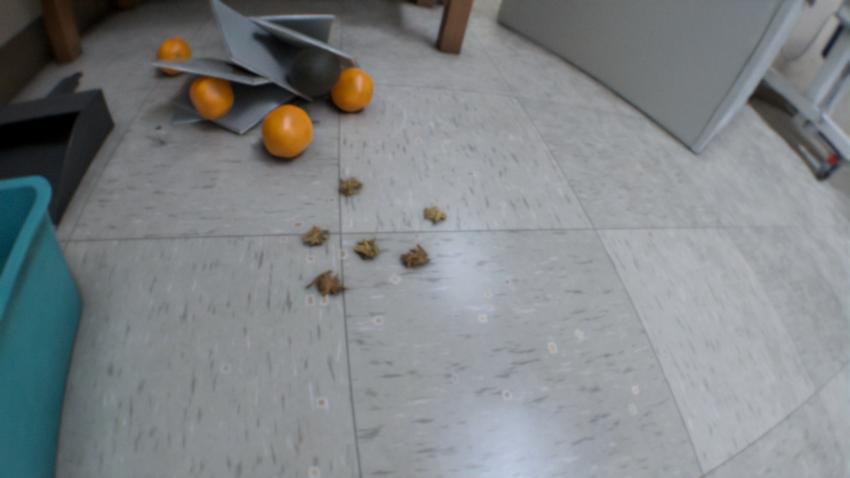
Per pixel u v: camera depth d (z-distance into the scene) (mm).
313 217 368
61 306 207
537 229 422
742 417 308
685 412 305
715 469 268
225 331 274
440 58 670
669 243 463
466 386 290
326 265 336
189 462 205
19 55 381
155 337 254
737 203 596
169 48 447
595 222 453
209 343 265
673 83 652
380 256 355
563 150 546
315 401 258
